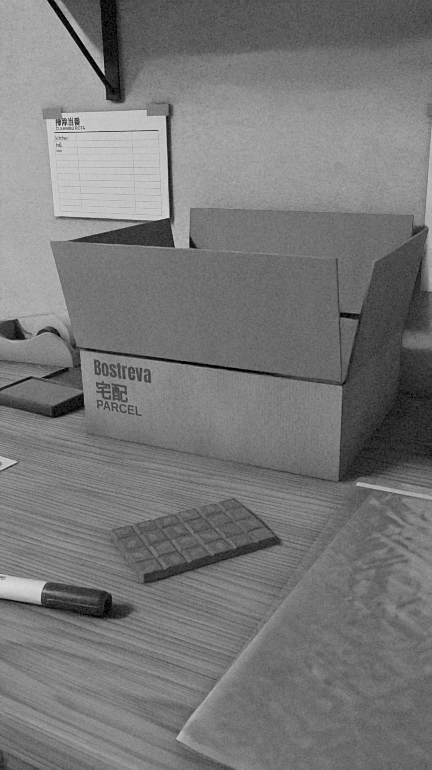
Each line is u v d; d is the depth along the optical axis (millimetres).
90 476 736
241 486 709
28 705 443
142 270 705
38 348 1080
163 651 487
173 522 631
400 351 896
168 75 981
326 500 680
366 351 719
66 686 457
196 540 603
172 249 676
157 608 531
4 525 647
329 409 693
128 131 1029
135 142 1029
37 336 1076
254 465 751
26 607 535
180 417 774
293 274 635
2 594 537
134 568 575
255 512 661
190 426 771
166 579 565
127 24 987
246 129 952
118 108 1033
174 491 702
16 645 495
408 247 757
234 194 988
